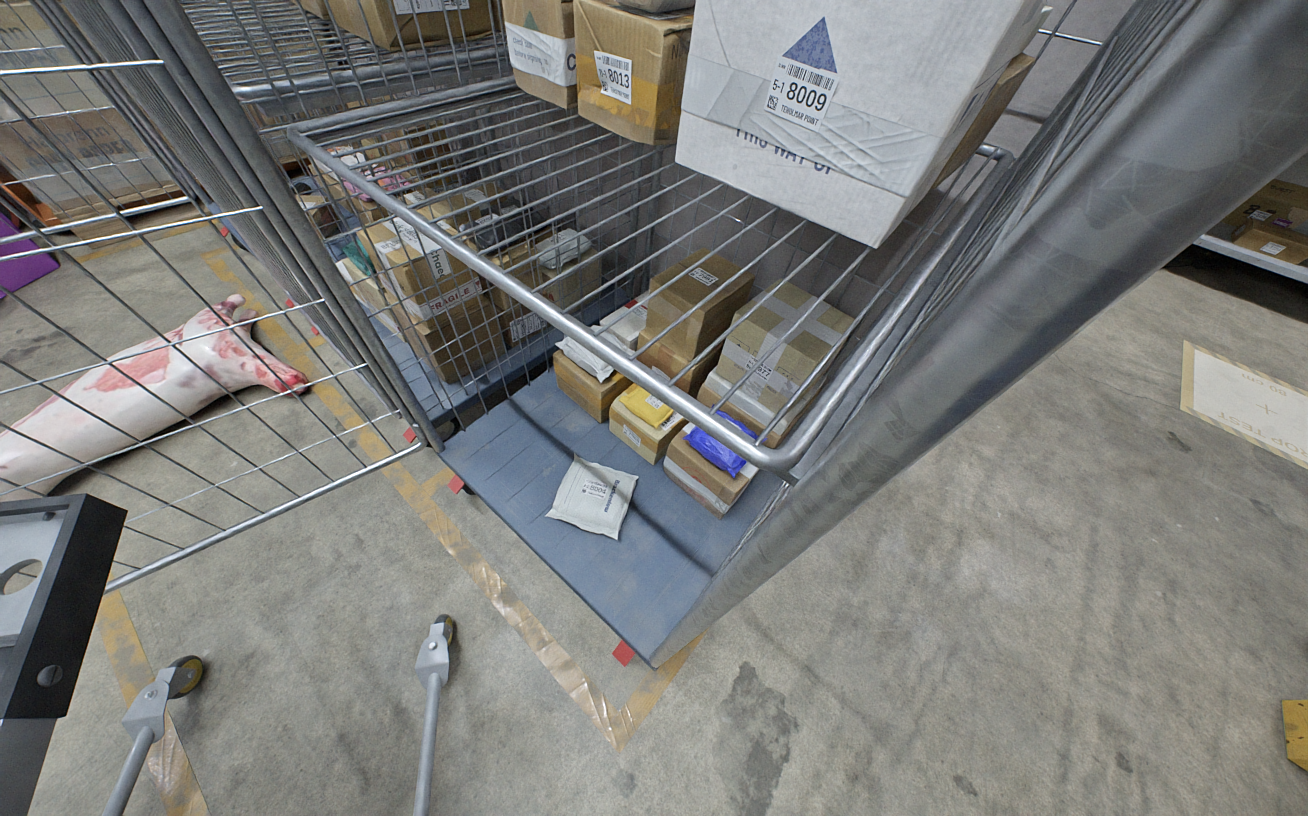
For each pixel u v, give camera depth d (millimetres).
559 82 529
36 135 1408
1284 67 54
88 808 738
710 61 391
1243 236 1993
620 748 844
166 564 787
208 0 735
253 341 1280
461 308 1015
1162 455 1427
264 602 951
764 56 361
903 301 355
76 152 1485
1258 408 1606
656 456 994
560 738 847
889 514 1210
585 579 853
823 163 381
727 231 1106
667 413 958
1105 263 76
